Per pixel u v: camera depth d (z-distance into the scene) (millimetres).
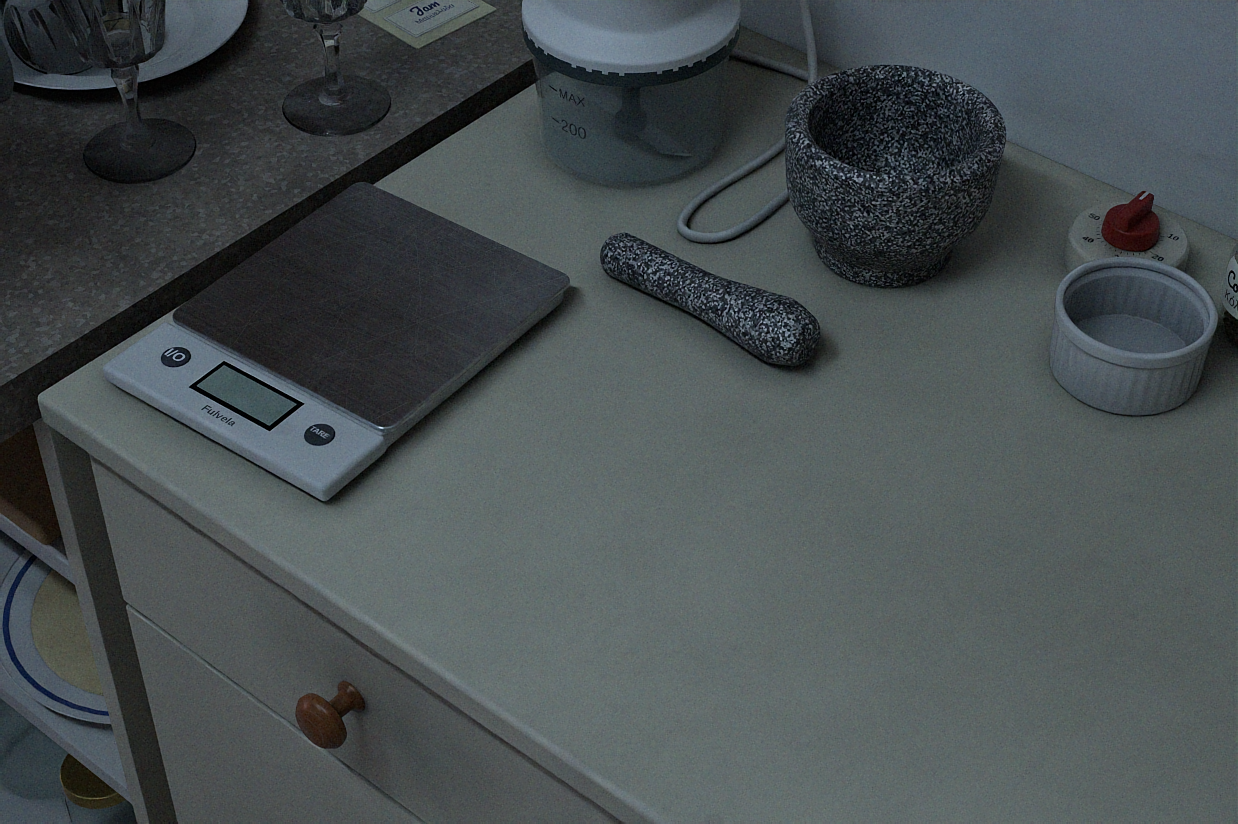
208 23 1447
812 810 956
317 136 1365
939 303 1233
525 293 1209
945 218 1189
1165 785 967
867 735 989
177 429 1152
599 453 1136
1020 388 1176
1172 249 1229
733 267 1260
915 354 1198
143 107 1391
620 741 987
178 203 1310
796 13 1432
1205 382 1179
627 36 1249
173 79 1417
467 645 1032
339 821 1245
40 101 1397
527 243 1278
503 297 1207
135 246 1277
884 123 1272
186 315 1195
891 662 1023
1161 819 952
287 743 1235
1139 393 1145
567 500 1109
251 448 1115
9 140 1363
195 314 1196
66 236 1285
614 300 1236
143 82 1414
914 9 1360
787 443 1142
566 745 985
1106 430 1149
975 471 1125
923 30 1364
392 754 1144
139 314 1243
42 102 1396
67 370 1216
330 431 1122
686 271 1210
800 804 959
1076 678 1015
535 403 1167
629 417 1158
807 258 1266
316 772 1229
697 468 1127
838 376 1184
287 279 1220
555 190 1319
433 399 1153
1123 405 1152
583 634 1038
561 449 1139
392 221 1262
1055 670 1019
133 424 1155
